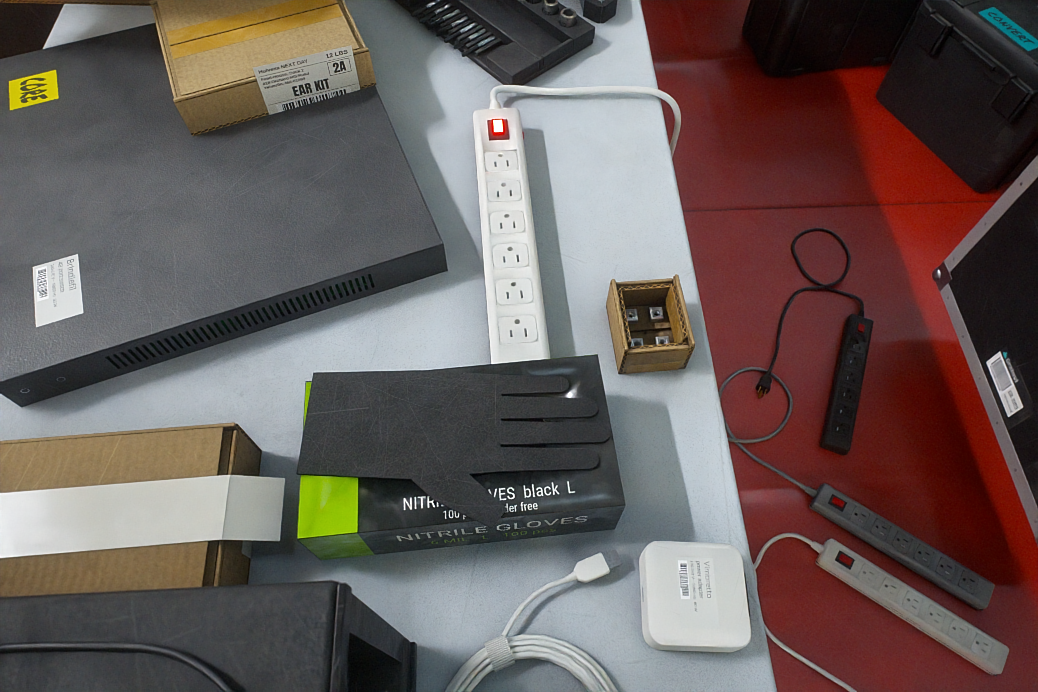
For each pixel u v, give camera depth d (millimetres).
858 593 1226
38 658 285
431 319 645
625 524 549
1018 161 1615
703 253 1604
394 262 631
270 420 594
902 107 1788
